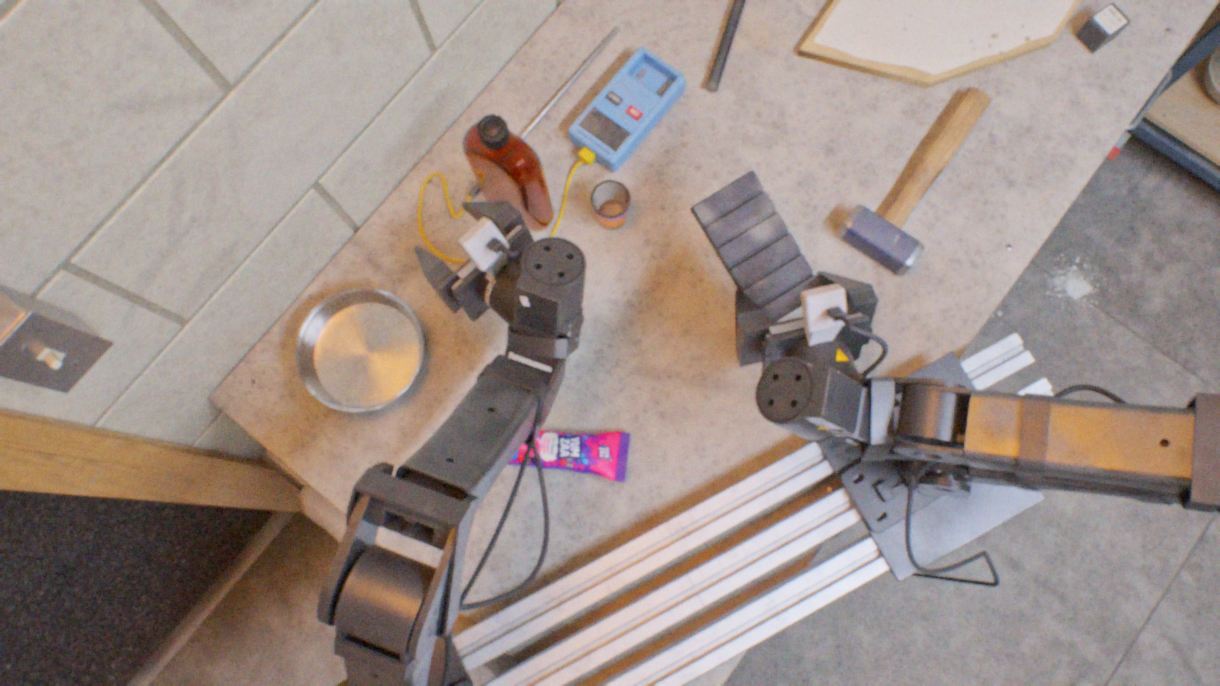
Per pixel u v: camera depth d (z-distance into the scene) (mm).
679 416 1022
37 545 1849
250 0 698
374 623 602
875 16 1111
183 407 1008
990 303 1046
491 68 1101
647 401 1027
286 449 1021
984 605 1794
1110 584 1799
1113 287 1934
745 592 979
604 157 1060
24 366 681
